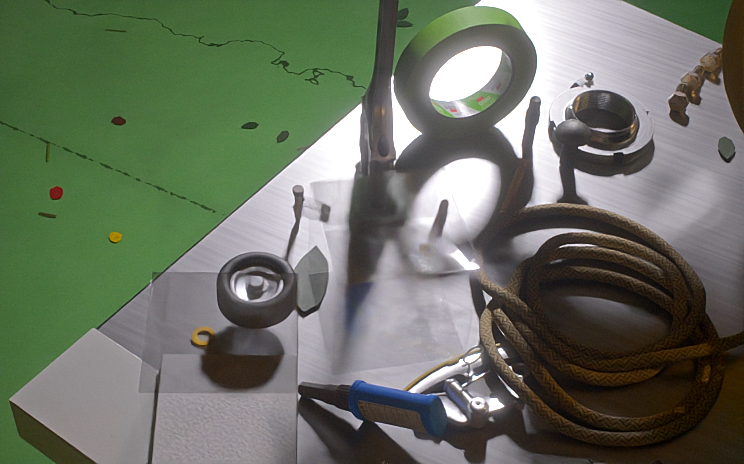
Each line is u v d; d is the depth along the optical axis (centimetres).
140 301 95.5
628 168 108.5
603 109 113.7
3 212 217.6
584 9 123.9
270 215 102.4
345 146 108.6
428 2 265.5
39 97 238.6
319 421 88.8
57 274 208.5
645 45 120.5
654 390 92.2
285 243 100.4
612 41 120.6
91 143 230.6
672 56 119.5
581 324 96.2
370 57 251.8
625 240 101.0
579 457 87.8
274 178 105.4
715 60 117.0
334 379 91.4
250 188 224.6
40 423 87.4
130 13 257.7
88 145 230.2
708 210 105.4
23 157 227.2
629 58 119.0
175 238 215.4
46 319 201.9
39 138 230.8
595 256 100.1
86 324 201.6
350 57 251.5
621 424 88.7
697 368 93.8
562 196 105.7
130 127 234.1
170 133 233.5
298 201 100.1
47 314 202.6
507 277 99.1
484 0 124.1
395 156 99.2
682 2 270.0
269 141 233.4
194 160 228.9
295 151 231.9
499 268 99.7
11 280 207.1
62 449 87.8
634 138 109.3
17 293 205.3
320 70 248.3
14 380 193.4
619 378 91.5
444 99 113.5
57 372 90.4
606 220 103.1
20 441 185.9
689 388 92.5
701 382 91.5
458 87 114.8
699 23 265.2
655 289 97.6
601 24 122.4
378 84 96.7
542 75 116.6
